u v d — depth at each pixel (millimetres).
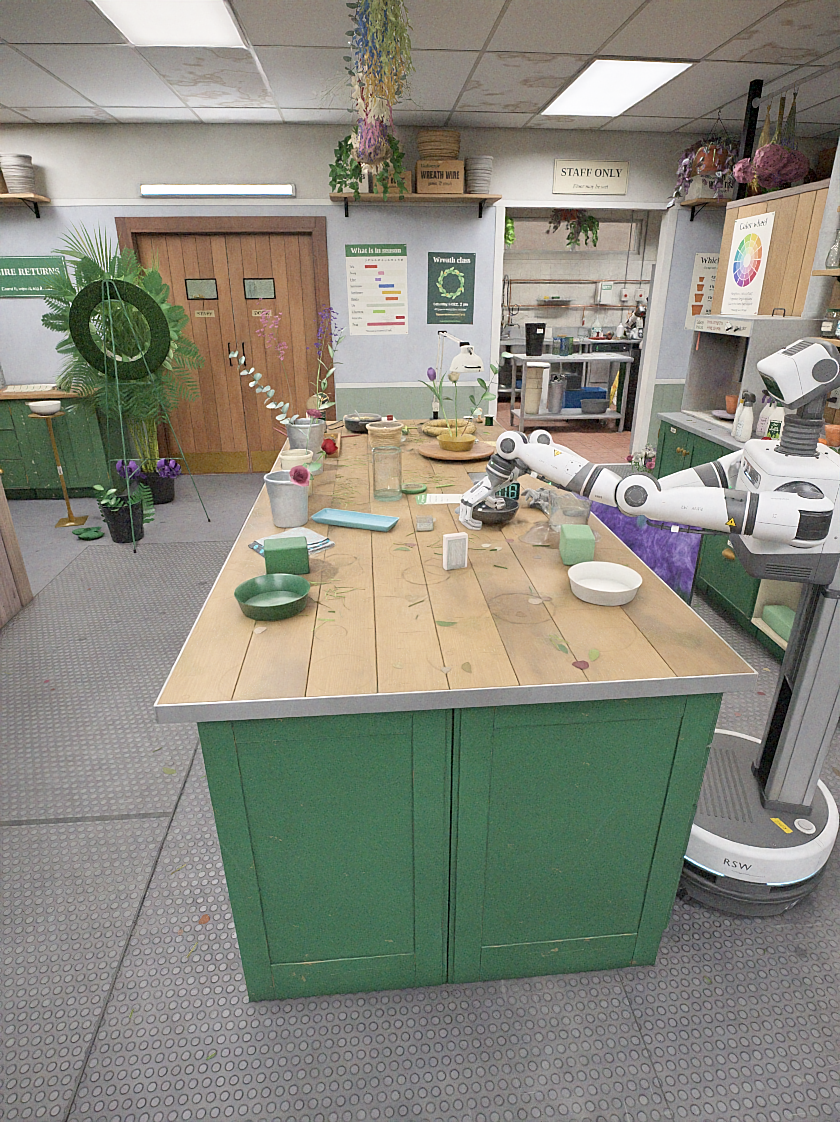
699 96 4045
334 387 5514
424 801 1284
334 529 1896
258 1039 1417
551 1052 1391
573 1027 1439
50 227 4849
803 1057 1372
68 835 1951
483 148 4899
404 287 5252
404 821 1307
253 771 1221
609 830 1370
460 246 5165
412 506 2096
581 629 1333
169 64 3452
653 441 5978
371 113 2298
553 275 9383
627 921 1500
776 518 1243
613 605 1430
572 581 1465
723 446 3159
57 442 4971
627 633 1316
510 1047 1401
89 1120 1269
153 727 2443
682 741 1281
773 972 1551
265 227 4972
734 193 3964
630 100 4117
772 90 3898
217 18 2851
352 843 1319
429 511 2048
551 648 1262
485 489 1508
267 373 5513
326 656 1237
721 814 1691
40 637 3083
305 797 1258
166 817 2022
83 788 2139
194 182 4820
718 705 1271
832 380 1271
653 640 1290
